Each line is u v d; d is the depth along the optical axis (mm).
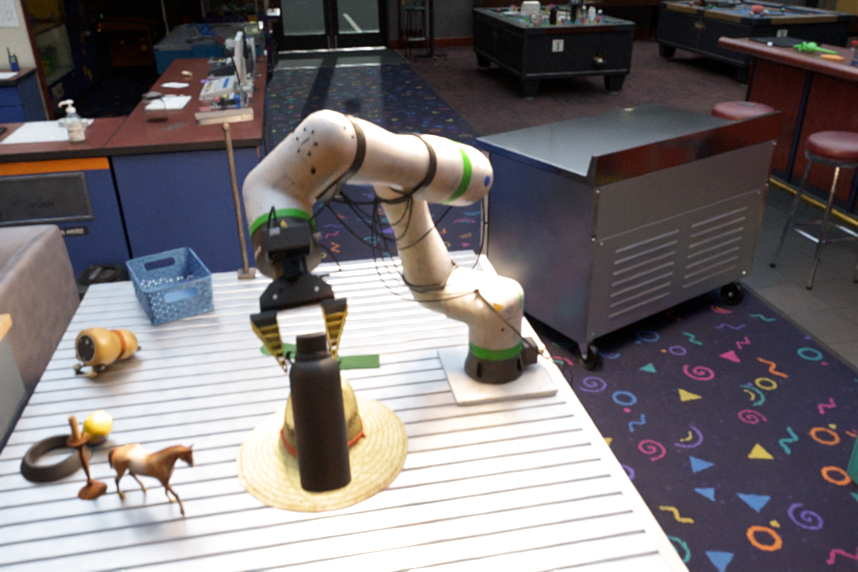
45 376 1892
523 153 3133
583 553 1327
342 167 1103
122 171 3480
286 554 1337
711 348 3400
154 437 1655
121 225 3592
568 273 3082
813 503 2480
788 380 3151
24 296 2606
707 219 3337
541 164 3042
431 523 1412
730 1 9751
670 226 3194
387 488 1492
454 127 7287
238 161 3564
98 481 1511
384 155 1171
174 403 1773
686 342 3453
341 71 10323
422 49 12106
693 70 9938
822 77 4625
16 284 2554
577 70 8306
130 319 2165
